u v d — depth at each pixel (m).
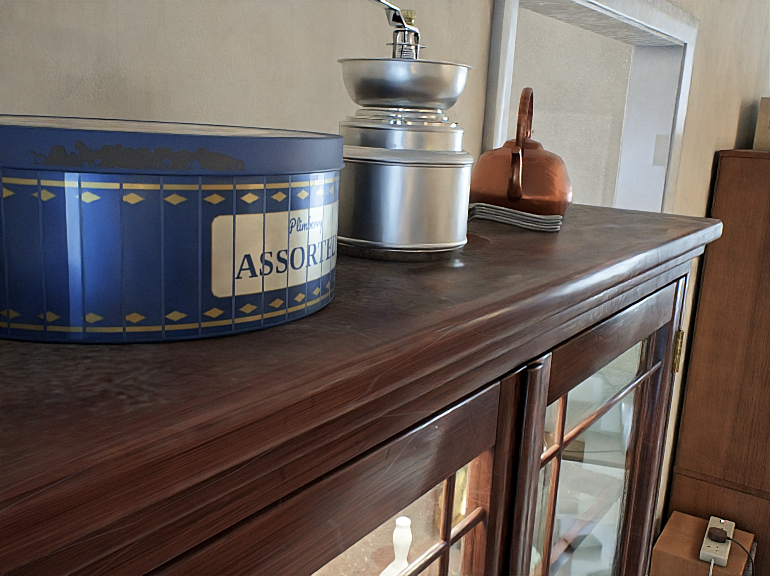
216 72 0.674
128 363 0.292
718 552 2.282
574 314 0.562
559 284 0.492
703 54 2.068
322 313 0.380
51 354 0.298
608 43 2.717
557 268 0.534
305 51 0.764
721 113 2.371
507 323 0.429
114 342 0.311
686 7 1.857
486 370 0.474
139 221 0.303
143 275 0.308
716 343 2.455
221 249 0.321
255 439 0.266
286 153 0.333
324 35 0.784
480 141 1.101
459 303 0.416
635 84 1.962
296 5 0.743
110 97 0.591
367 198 0.514
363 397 0.319
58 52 0.550
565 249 0.618
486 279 0.483
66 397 0.256
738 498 2.490
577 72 2.793
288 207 0.342
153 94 0.623
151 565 0.268
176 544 0.277
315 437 0.319
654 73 1.933
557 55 2.824
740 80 2.520
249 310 0.336
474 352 0.407
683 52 1.895
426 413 0.418
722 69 2.281
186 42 0.642
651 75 1.937
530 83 2.897
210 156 0.308
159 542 0.270
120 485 0.220
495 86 1.084
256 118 0.723
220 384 0.275
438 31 0.961
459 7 0.993
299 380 0.287
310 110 0.785
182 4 0.632
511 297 0.440
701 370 2.494
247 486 0.304
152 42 0.614
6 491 0.195
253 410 0.264
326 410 0.298
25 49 0.530
